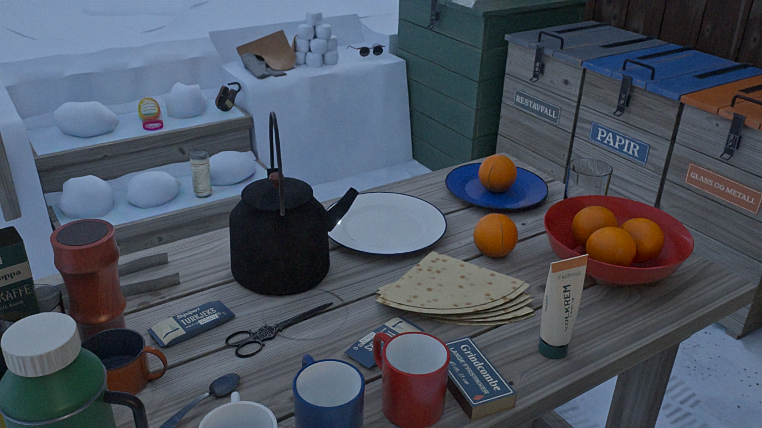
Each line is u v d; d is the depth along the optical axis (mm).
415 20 2966
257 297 1049
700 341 2136
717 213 2084
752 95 2085
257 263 1024
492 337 983
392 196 1310
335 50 3003
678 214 2200
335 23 3248
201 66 2879
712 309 1057
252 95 2738
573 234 1155
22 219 2226
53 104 2621
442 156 3045
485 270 1088
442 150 3035
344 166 3042
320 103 2895
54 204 2422
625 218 1203
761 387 1966
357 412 762
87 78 2649
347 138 3029
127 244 2364
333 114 2948
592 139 2415
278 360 928
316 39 2954
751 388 1962
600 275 1040
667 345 1020
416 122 3148
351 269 1122
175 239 2459
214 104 2846
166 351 937
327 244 1081
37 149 2415
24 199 2216
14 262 888
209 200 2485
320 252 1057
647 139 2228
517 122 2712
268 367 915
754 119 1908
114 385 840
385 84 3056
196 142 2676
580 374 921
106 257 880
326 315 1015
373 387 888
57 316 590
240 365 917
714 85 2159
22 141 2190
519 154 2747
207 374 900
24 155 2195
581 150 2472
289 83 2828
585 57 2384
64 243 860
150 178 2422
